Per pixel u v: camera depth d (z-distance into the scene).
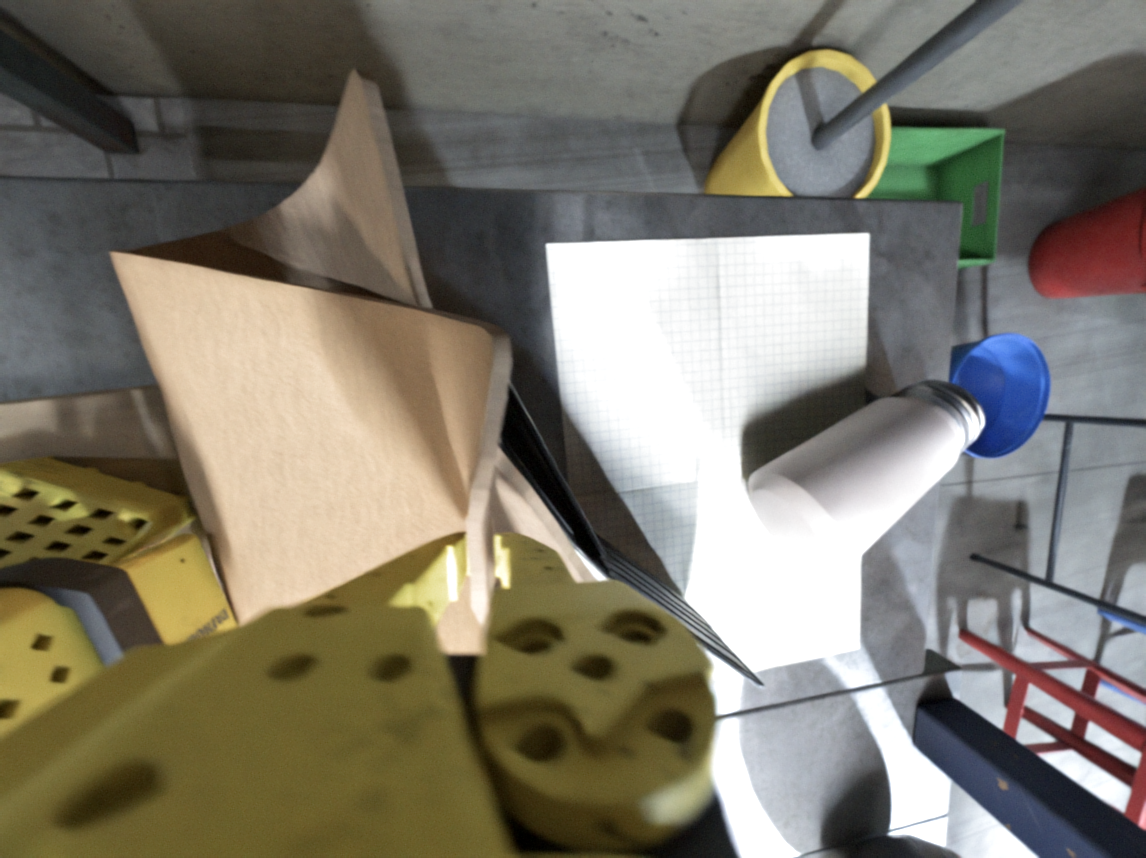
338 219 0.140
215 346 0.124
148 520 0.149
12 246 0.153
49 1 0.623
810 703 0.252
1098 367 1.366
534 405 0.196
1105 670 1.270
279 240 0.157
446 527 0.128
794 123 0.807
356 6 0.657
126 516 0.148
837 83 0.811
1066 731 1.361
